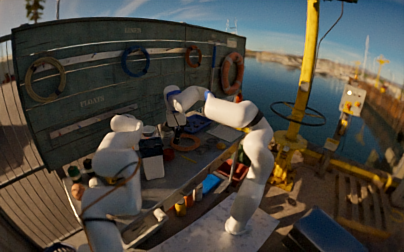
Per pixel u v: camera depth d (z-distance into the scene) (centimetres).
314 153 227.7
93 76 89.0
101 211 35.2
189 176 101.3
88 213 30.8
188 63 147.6
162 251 63.4
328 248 83.2
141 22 101.8
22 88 53.2
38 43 53.3
